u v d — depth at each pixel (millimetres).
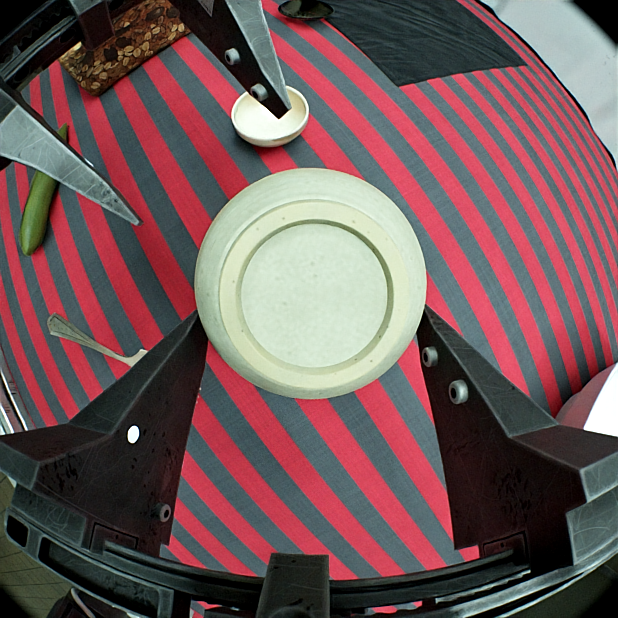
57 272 248
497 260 268
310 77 263
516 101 276
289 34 263
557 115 280
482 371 68
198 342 97
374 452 260
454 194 267
